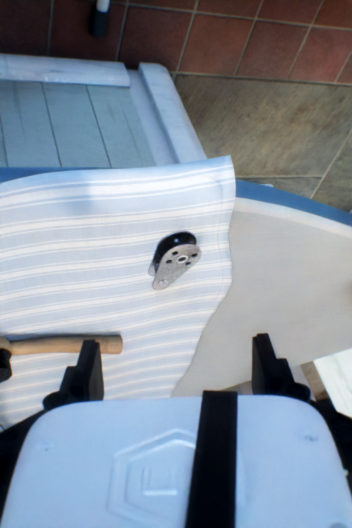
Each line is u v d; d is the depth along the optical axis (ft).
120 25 4.017
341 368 7.174
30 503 0.504
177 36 4.221
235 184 1.232
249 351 1.963
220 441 0.551
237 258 1.459
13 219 1.097
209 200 1.225
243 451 0.551
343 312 1.929
